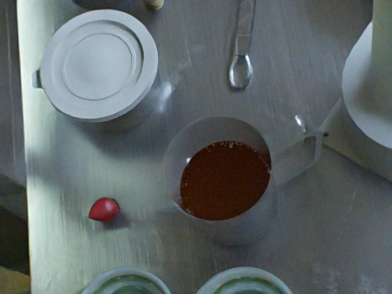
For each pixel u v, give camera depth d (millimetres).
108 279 665
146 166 717
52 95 692
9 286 1430
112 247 695
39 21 799
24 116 762
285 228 670
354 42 720
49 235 711
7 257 1226
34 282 698
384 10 469
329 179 678
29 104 766
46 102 763
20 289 1423
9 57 829
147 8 776
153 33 767
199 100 730
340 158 682
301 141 695
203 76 738
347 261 649
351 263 648
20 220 1244
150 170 714
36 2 808
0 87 784
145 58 687
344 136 683
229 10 759
